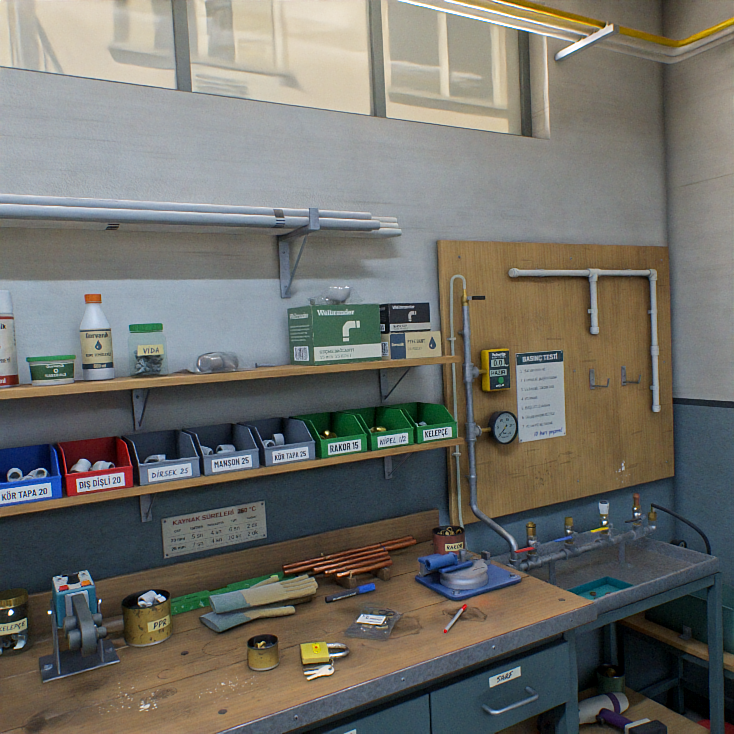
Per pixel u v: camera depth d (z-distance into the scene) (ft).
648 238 8.185
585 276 7.484
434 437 5.850
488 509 6.881
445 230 6.683
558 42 7.368
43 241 4.906
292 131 5.848
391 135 6.345
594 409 7.611
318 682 3.999
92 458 5.049
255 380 5.740
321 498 6.081
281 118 5.794
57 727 3.665
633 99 7.988
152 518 5.344
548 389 7.241
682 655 7.207
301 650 4.307
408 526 6.454
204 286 5.501
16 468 4.619
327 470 6.103
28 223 4.602
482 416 6.810
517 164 7.123
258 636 4.343
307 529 6.019
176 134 5.358
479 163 6.872
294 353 5.685
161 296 5.333
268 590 5.101
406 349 5.796
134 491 4.589
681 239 8.199
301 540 5.899
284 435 5.780
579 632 5.642
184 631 4.809
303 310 5.477
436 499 6.715
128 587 5.184
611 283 7.694
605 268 7.639
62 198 4.485
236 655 4.396
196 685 4.038
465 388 6.566
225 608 4.848
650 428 8.097
